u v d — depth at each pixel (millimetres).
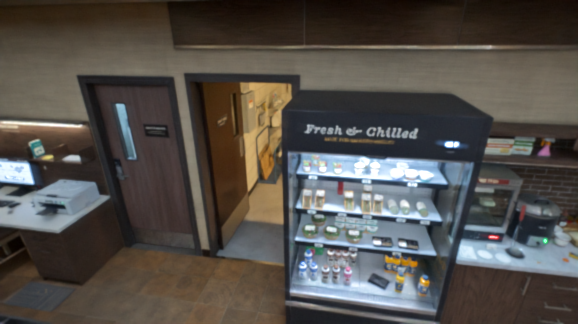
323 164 2383
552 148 2399
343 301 2434
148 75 2784
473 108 1905
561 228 2406
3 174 3442
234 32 2477
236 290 3082
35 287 3128
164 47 2653
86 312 2847
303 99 2197
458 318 2445
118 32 2674
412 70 2371
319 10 2302
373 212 2414
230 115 3552
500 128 2247
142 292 3064
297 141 1960
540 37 2122
